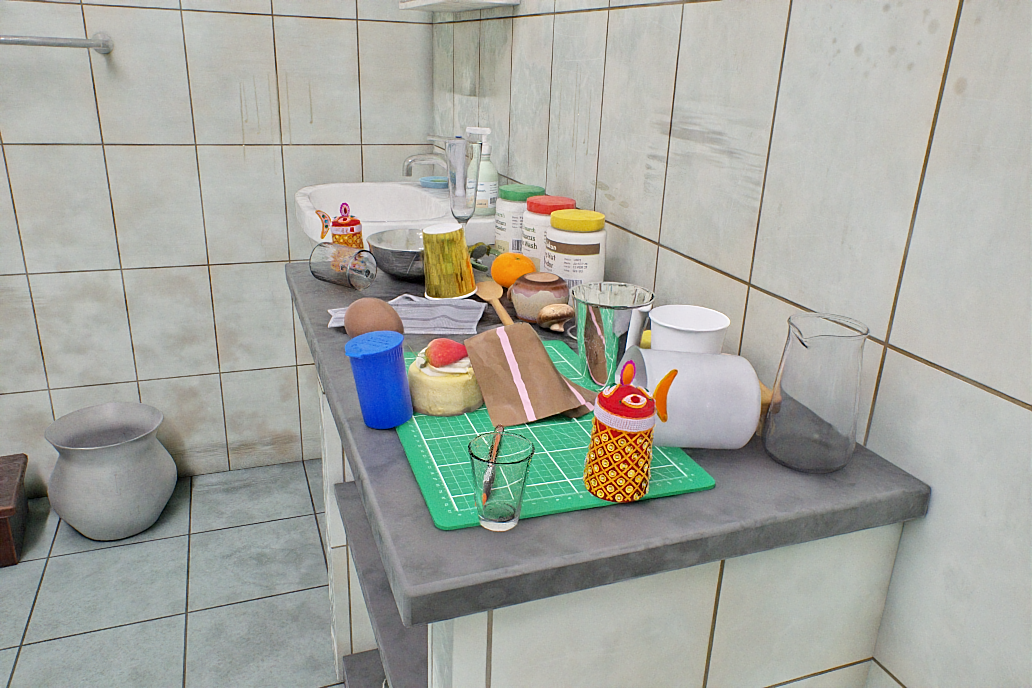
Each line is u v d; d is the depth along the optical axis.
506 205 1.278
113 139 1.831
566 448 0.698
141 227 1.914
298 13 1.877
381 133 2.038
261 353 2.123
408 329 0.986
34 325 1.905
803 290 0.795
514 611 0.575
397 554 0.549
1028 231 0.570
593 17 1.170
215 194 1.948
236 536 1.913
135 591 1.712
